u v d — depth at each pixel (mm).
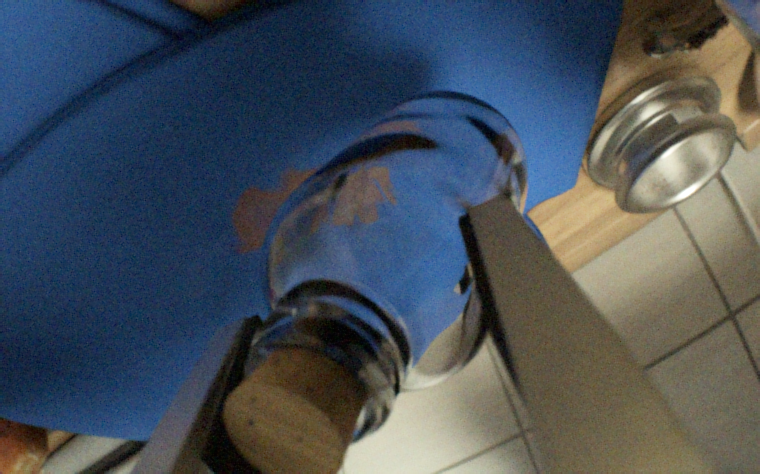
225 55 198
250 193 257
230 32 193
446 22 217
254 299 333
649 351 446
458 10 214
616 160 330
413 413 572
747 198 416
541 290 57
